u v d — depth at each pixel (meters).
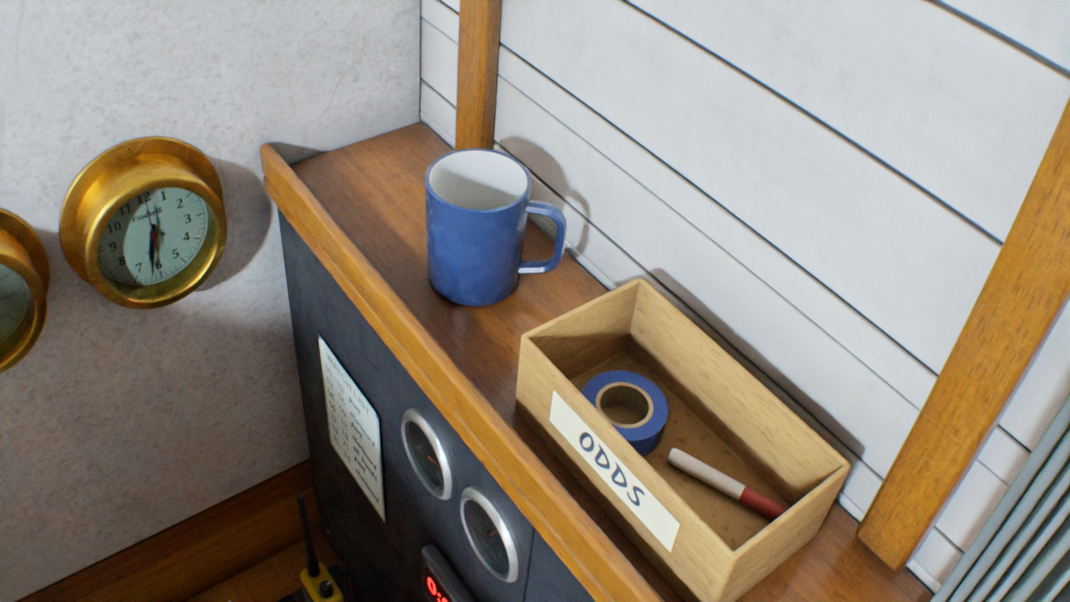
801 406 0.600
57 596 0.954
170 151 0.743
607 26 0.625
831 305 0.541
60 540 0.911
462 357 0.664
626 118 0.644
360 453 0.892
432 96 0.874
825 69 0.484
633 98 0.629
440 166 0.689
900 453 0.507
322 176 0.819
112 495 0.925
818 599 0.531
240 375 0.950
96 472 0.893
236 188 0.815
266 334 0.941
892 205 0.477
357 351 0.794
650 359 0.655
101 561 0.971
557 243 0.683
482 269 0.677
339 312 0.799
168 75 0.708
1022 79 0.388
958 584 0.401
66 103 0.663
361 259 0.690
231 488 1.042
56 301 0.755
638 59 0.611
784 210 0.547
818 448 0.537
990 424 0.447
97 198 0.702
